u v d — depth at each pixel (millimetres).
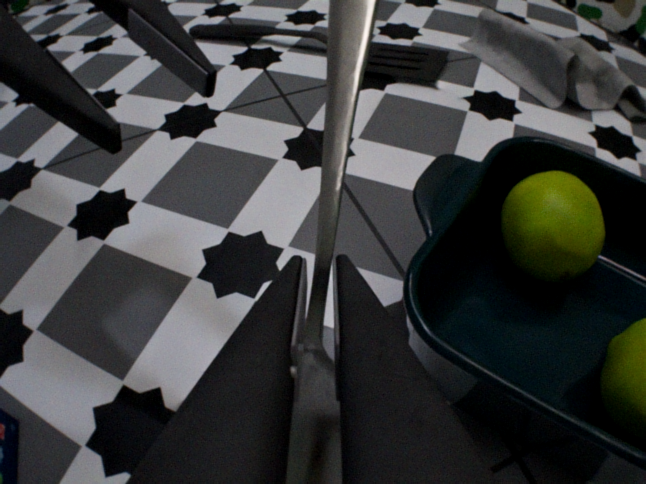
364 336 102
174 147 397
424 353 205
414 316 199
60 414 237
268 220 334
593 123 413
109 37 586
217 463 66
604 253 290
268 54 508
